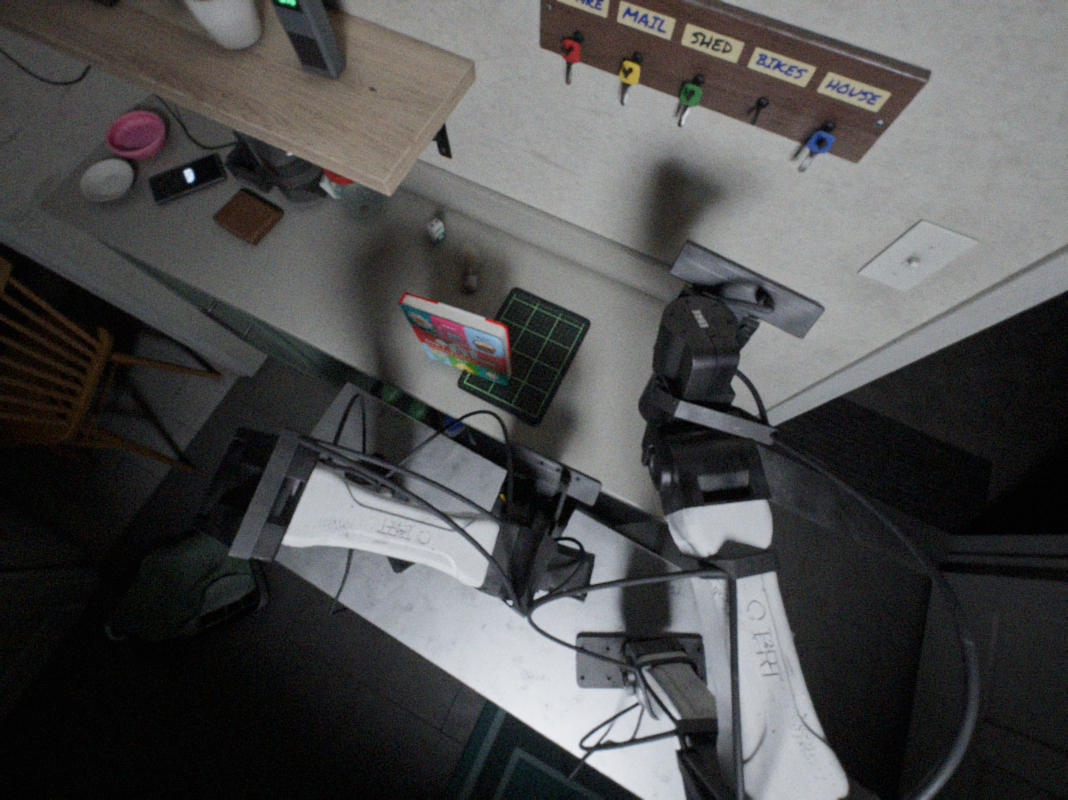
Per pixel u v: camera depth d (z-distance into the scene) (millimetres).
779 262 709
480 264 930
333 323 888
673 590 734
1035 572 1320
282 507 413
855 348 799
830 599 1570
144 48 647
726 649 306
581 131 666
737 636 291
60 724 1448
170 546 1543
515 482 605
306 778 1408
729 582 307
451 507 772
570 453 812
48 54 901
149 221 958
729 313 352
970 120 444
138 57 642
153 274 1194
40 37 666
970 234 539
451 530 418
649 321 892
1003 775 1167
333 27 662
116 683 1484
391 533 388
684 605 727
